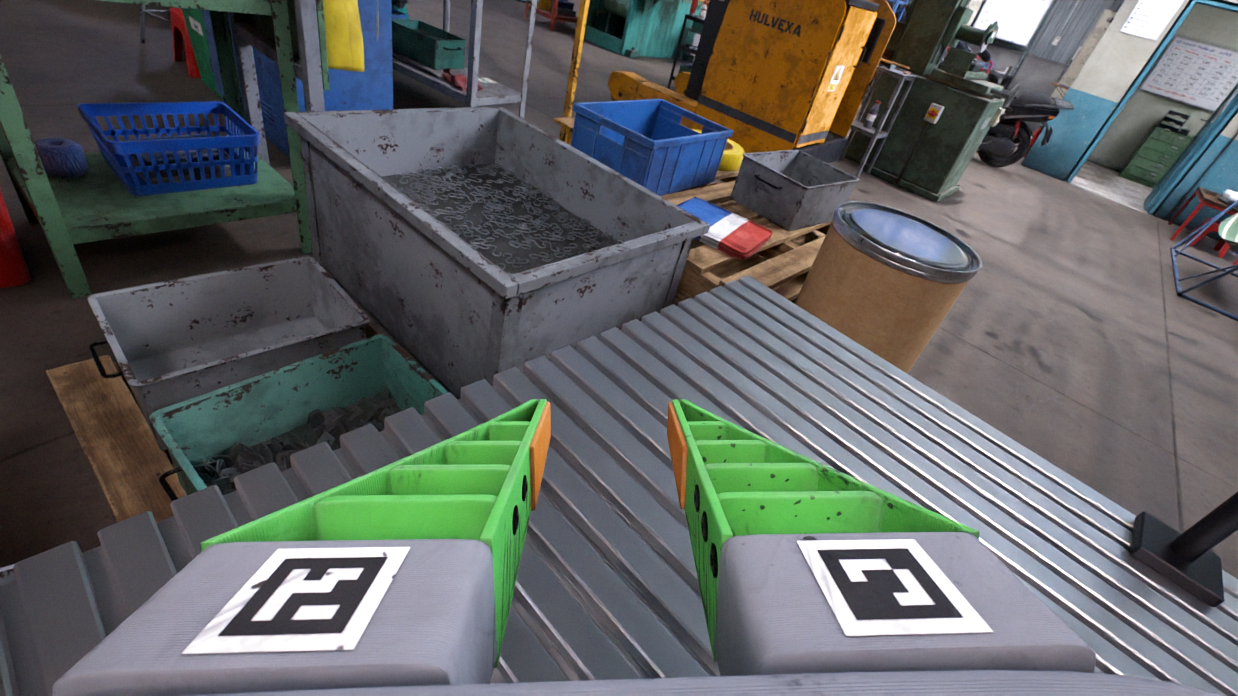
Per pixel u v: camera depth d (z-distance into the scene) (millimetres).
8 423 1190
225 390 1011
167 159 1617
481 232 1578
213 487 324
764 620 68
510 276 1107
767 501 97
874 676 55
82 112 1594
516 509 102
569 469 396
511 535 98
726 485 110
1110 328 3209
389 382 1274
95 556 291
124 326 1180
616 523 370
